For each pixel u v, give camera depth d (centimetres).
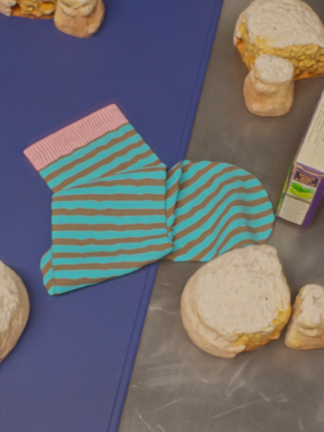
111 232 64.6
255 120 71.7
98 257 63.2
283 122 71.9
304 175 61.7
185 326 61.8
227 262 60.8
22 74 71.8
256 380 61.1
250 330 58.9
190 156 69.5
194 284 60.9
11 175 67.2
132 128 70.0
